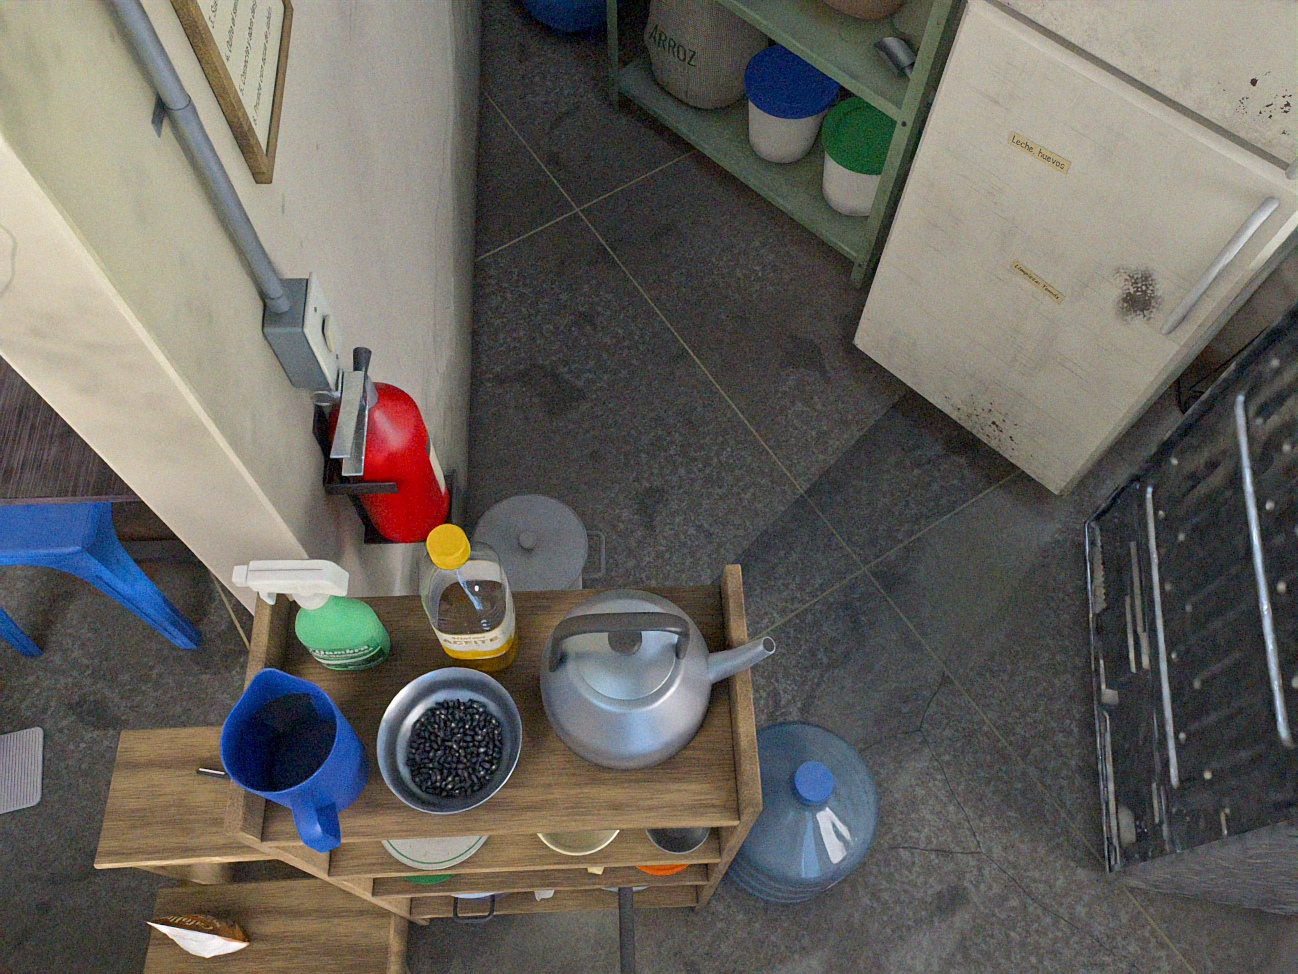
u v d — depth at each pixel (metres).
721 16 2.534
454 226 2.386
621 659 1.043
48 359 0.824
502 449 2.473
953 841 2.082
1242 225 1.509
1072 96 1.620
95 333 0.795
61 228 0.694
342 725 1.009
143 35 0.770
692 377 2.559
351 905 1.811
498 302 2.660
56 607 2.307
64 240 0.704
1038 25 1.613
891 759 2.152
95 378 0.849
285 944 1.786
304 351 1.078
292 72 1.194
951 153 1.860
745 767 1.075
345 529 1.338
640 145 2.889
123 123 0.776
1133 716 2.008
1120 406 1.968
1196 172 1.558
